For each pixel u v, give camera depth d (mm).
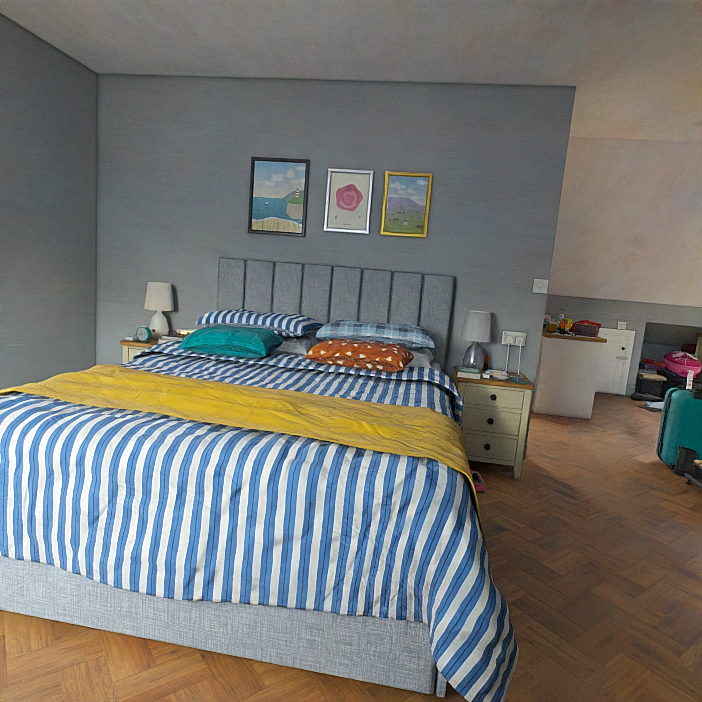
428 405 1958
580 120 3599
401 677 1342
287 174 3335
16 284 2954
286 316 2967
